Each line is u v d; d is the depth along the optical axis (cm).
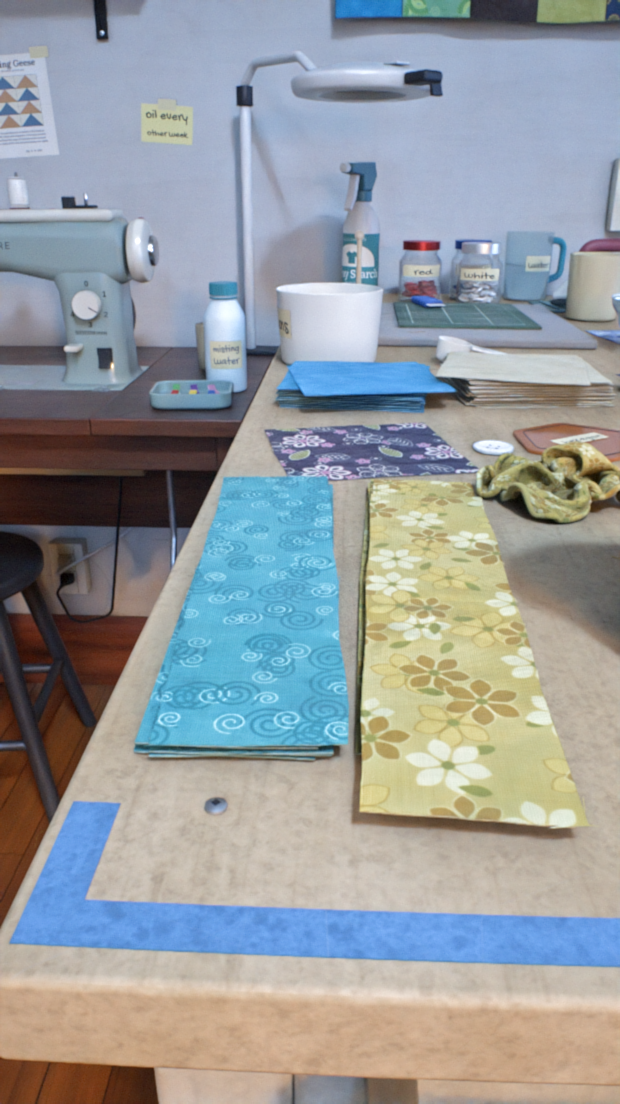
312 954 18.9
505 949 19.0
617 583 37.3
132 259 117.5
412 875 21.2
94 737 26.6
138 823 22.9
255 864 21.5
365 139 140.0
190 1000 18.2
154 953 19.0
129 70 137.2
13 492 164.7
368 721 25.9
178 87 138.0
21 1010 18.6
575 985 18.2
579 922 19.8
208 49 135.5
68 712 175.7
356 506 46.4
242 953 18.9
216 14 133.4
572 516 44.0
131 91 138.5
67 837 22.4
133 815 23.2
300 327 80.9
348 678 29.9
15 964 18.6
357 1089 25.4
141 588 177.3
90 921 19.8
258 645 30.4
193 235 147.6
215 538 39.8
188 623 31.9
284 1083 25.5
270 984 18.2
